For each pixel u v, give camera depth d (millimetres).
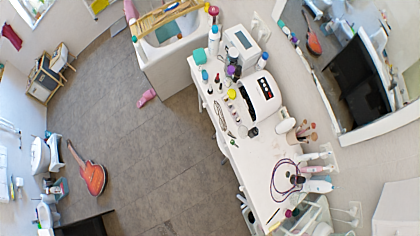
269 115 664
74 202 1240
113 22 1824
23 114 895
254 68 769
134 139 1440
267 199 620
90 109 1512
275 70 722
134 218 1261
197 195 1332
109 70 1633
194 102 1532
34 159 903
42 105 1414
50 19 905
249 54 658
